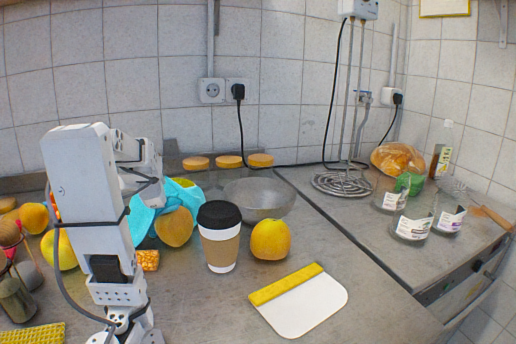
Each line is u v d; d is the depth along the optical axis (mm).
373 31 820
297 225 522
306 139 899
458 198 638
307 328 291
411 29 844
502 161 605
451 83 741
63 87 577
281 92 801
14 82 514
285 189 560
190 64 678
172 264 401
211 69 683
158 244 448
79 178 171
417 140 933
